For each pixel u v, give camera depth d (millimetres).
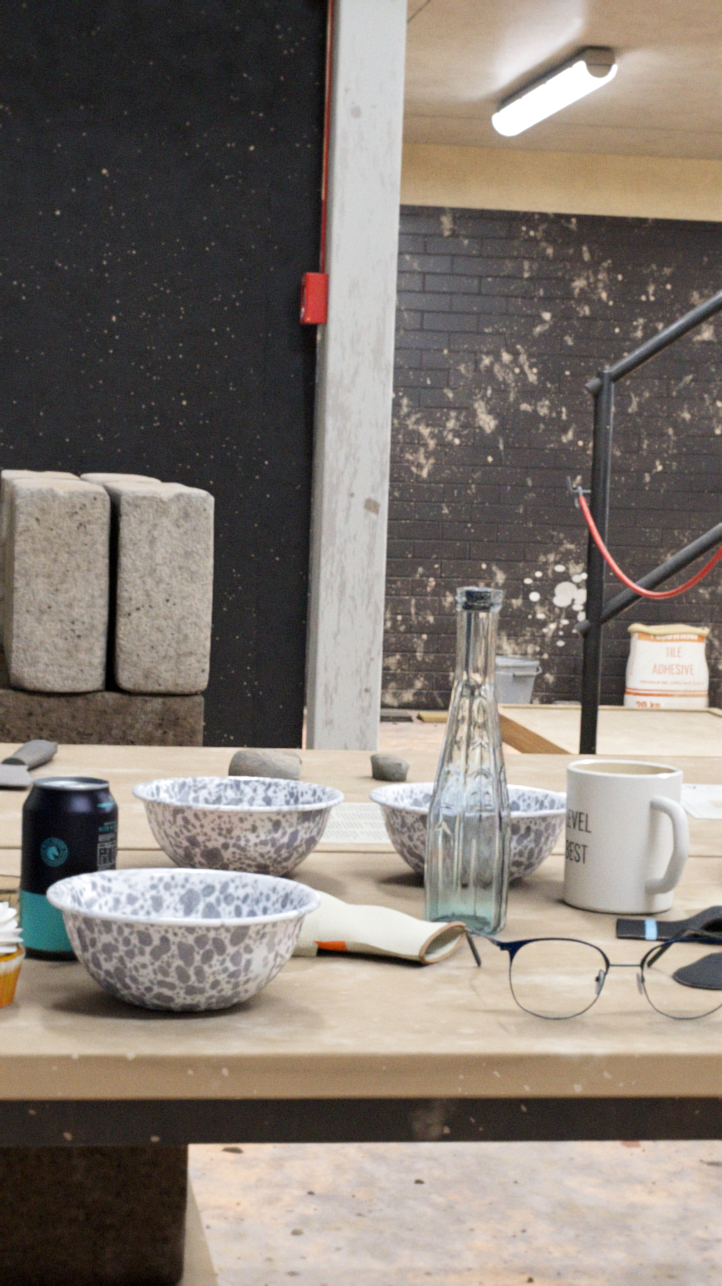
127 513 2525
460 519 9605
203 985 1289
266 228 5547
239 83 5510
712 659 9812
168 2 5470
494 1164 3598
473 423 9580
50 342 5495
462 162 9490
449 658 9647
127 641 2537
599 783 1634
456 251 9511
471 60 7350
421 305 9508
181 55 5485
